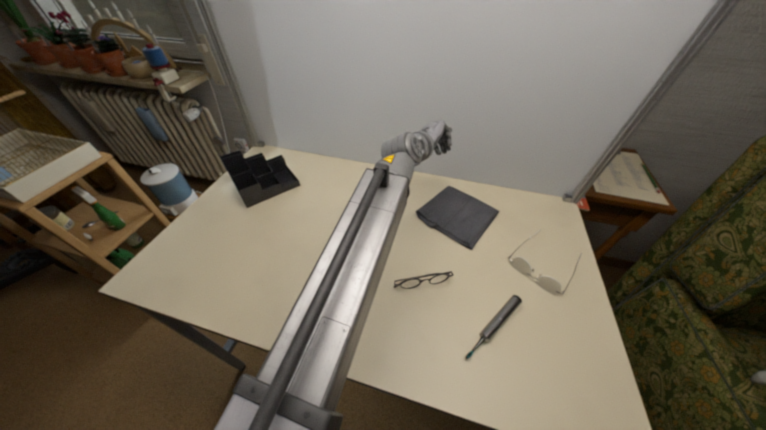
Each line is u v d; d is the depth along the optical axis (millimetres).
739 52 815
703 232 795
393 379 488
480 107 698
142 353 1245
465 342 532
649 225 1319
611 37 532
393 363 506
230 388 1150
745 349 858
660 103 960
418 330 548
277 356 266
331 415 231
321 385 250
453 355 516
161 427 1060
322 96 805
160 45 1329
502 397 469
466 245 686
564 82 607
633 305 971
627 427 441
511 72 623
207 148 1629
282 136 965
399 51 658
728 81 868
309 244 698
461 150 802
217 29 744
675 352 801
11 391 1143
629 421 446
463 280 626
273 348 271
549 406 461
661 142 1047
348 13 631
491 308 580
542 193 829
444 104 719
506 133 728
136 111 1489
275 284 620
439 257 670
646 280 978
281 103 865
